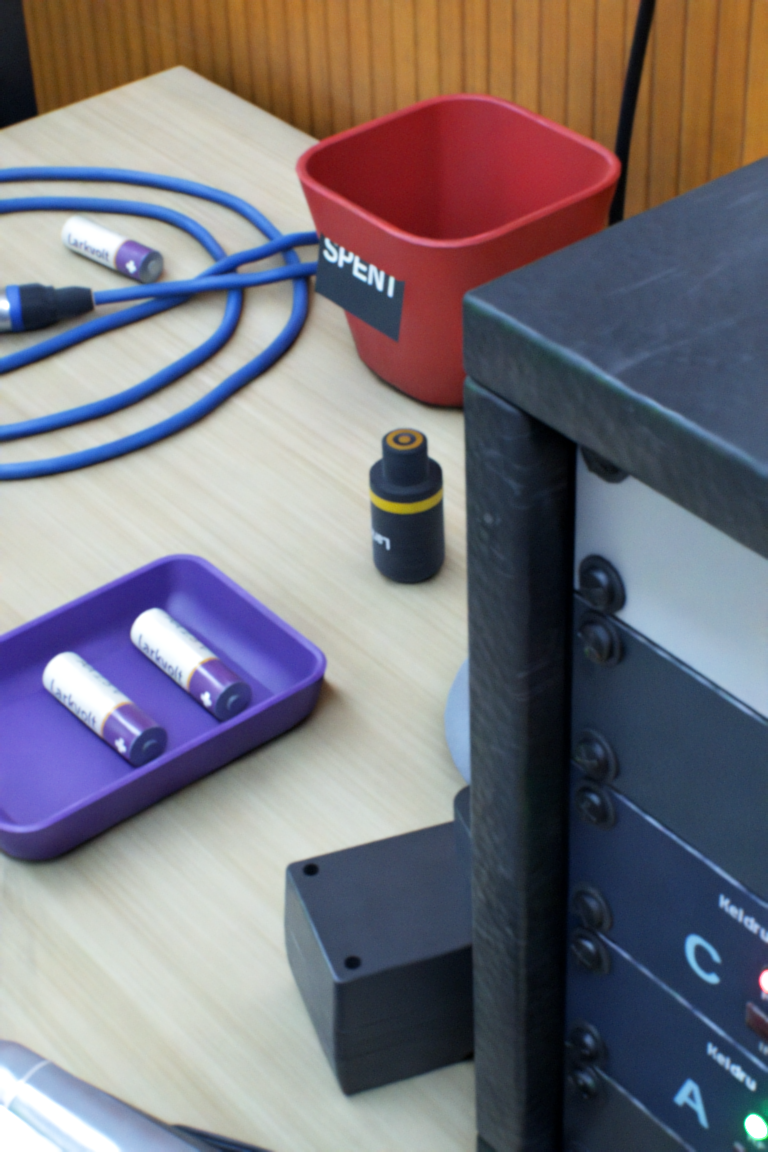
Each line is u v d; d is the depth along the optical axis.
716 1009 0.463
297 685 0.690
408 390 0.847
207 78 1.116
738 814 0.428
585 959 0.491
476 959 0.516
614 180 0.811
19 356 0.879
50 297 0.896
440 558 0.762
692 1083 0.484
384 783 0.685
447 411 0.847
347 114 1.031
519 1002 0.509
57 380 0.874
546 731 0.463
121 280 0.934
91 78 1.212
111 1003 0.619
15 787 0.684
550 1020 0.520
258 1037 0.607
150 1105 0.590
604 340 0.395
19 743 0.700
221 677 0.700
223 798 0.683
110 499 0.809
